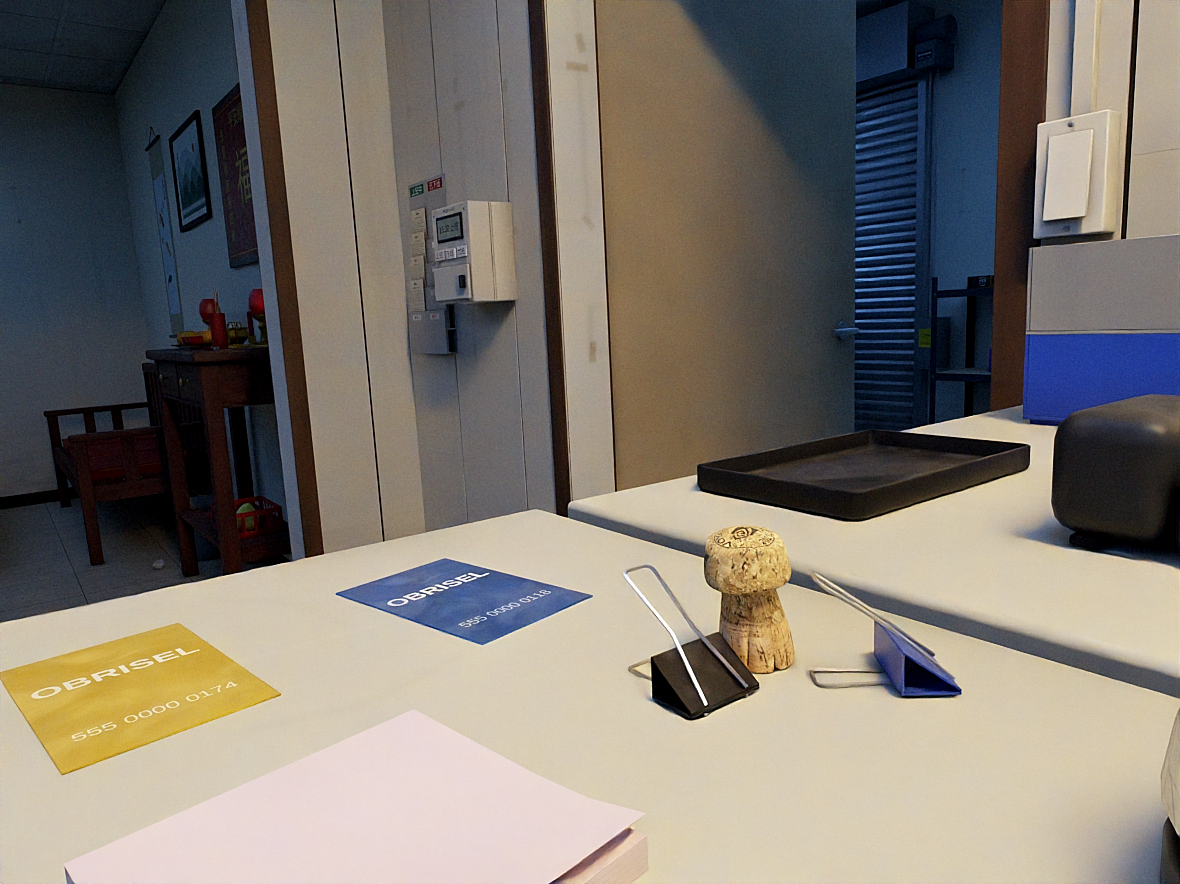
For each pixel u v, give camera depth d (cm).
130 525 473.1
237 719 21.8
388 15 212.1
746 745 19.3
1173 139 80.4
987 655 23.5
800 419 224.0
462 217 173.3
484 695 22.5
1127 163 84.1
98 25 427.8
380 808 16.2
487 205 173.7
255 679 24.1
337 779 17.3
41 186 533.0
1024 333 93.7
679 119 185.4
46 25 424.3
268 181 201.4
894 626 22.5
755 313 208.1
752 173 202.4
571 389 171.5
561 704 21.8
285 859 14.8
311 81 205.8
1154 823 15.8
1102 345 59.1
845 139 224.6
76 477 408.4
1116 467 30.9
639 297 183.0
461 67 186.5
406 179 216.6
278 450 349.0
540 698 22.2
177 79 404.1
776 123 206.1
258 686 23.6
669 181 185.3
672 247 187.8
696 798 17.3
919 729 19.6
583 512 44.2
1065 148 85.1
